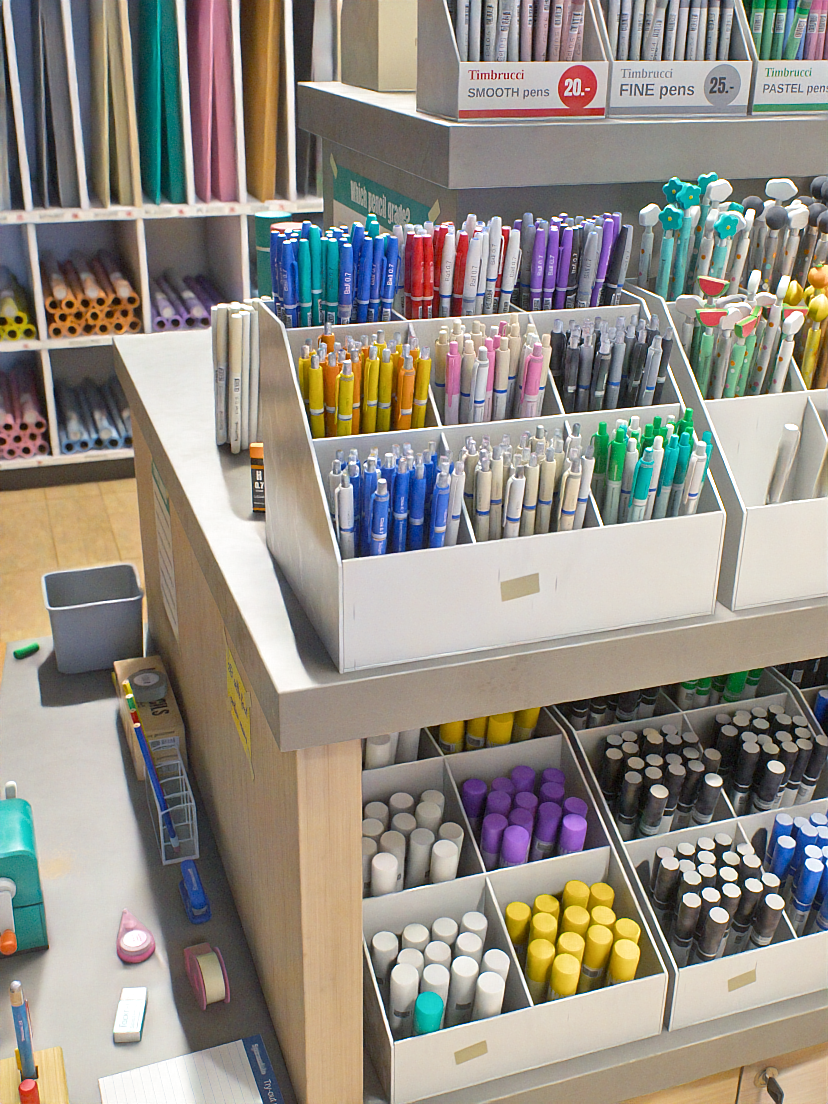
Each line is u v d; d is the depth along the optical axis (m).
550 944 1.122
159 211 3.664
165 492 1.455
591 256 0.974
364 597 0.856
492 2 1.008
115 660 1.761
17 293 3.922
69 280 3.973
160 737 1.504
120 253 4.206
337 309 0.956
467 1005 1.109
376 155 1.172
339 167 1.364
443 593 0.876
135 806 1.470
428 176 1.045
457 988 1.096
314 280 0.929
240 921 1.292
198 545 1.136
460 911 1.176
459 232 0.958
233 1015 1.173
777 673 1.405
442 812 1.234
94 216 3.609
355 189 1.317
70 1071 1.110
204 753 1.409
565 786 1.297
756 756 1.251
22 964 1.230
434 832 1.202
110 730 1.619
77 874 1.356
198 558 1.147
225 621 1.037
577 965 1.100
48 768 1.539
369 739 1.226
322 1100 1.040
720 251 1.011
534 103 1.026
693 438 0.958
